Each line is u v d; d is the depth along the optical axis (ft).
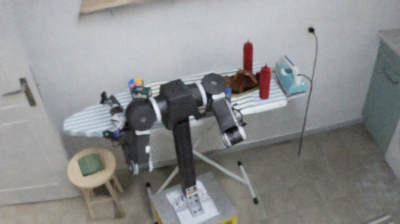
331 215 7.465
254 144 9.048
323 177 8.260
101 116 6.015
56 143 7.023
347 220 7.315
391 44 7.084
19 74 5.806
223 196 6.275
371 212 7.377
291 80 6.124
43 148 7.047
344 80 8.308
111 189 7.231
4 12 4.993
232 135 4.445
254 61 7.393
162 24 6.409
